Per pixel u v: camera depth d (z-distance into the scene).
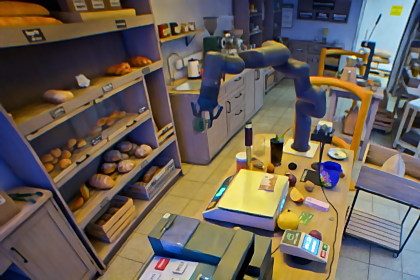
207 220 1.176
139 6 1.638
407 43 4.592
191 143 2.870
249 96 3.497
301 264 1.032
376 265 2.206
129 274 2.113
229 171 1.415
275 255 1.059
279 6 4.415
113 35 1.751
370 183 1.835
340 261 2.226
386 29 6.067
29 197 1.357
